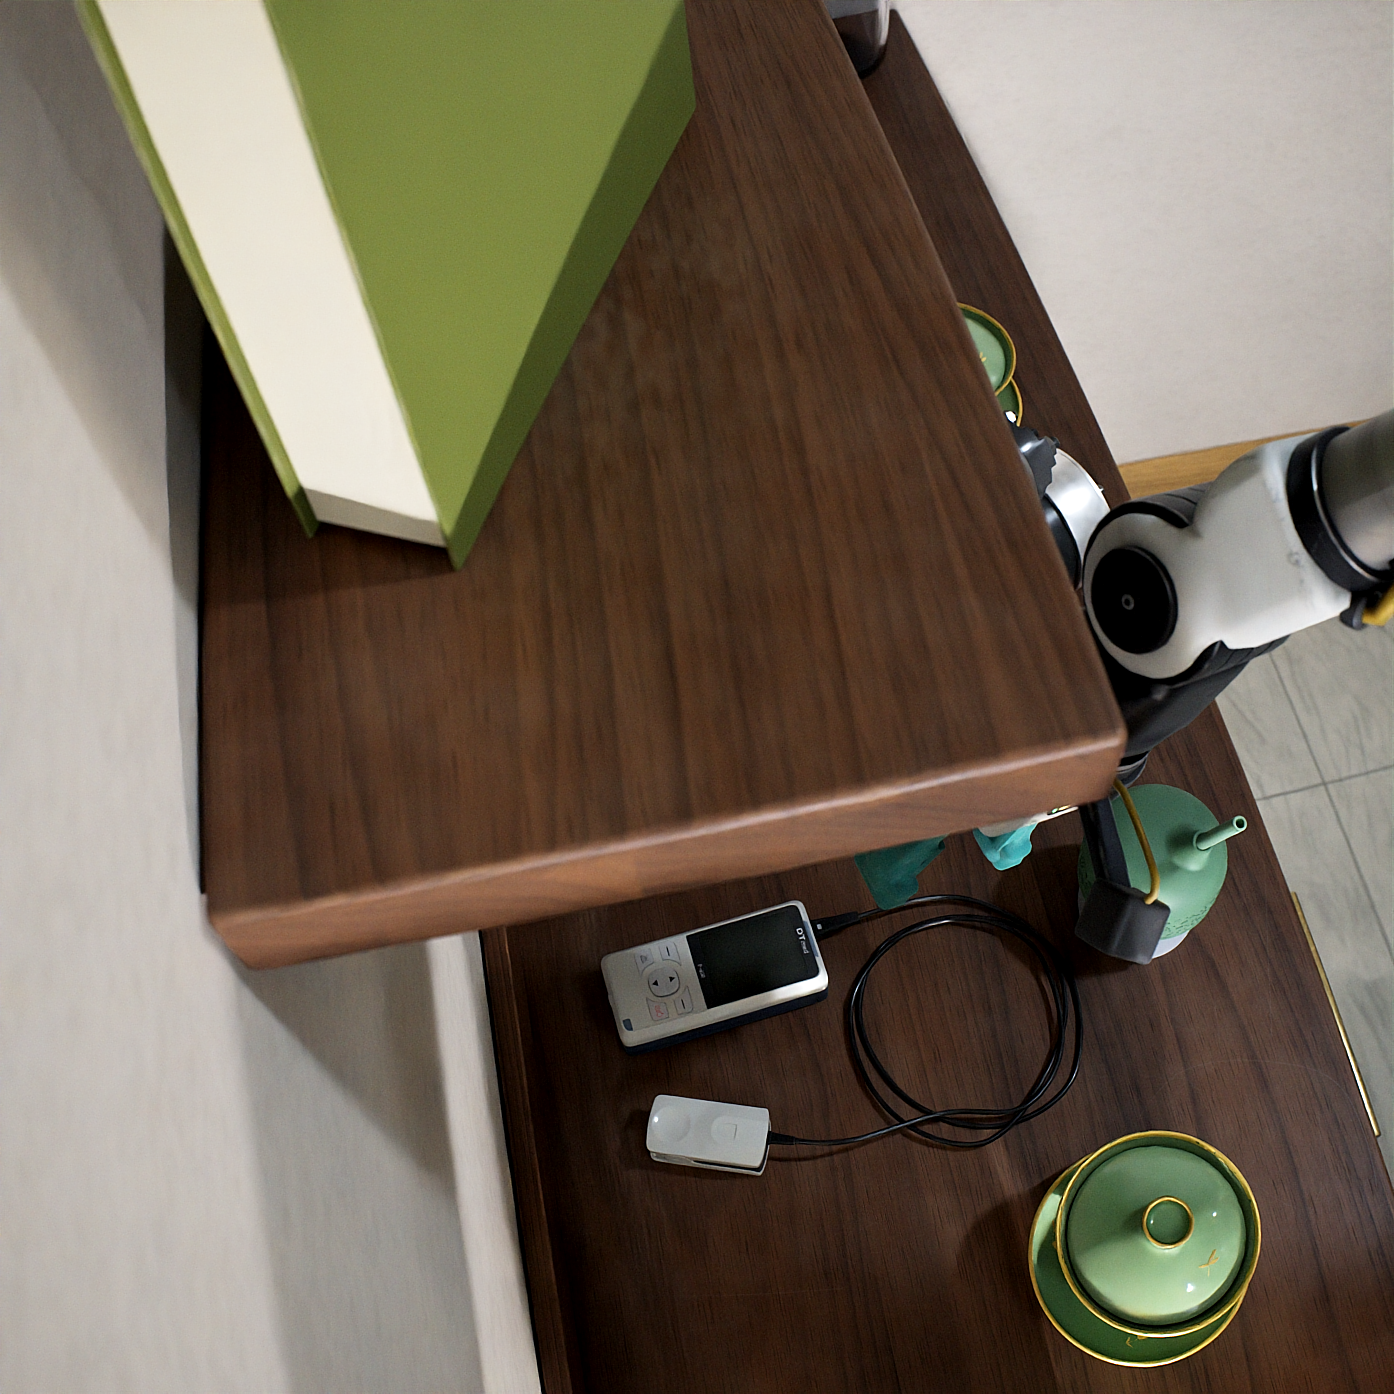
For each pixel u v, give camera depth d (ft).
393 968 1.992
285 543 1.434
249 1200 1.203
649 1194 2.675
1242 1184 2.336
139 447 1.323
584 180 1.451
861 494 1.392
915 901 2.882
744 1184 2.667
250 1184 1.216
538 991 2.906
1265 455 1.494
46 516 1.067
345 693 1.336
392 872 1.238
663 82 1.594
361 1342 1.421
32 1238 0.804
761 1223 2.626
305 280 1.130
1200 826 2.625
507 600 1.370
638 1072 2.800
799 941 2.800
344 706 1.329
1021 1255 2.542
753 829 1.248
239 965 1.330
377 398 1.230
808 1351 2.495
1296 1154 2.570
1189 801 2.660
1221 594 1.573
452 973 2.438
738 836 1.253
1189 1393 2.373
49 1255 0.819
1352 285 6.047
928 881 2.942
